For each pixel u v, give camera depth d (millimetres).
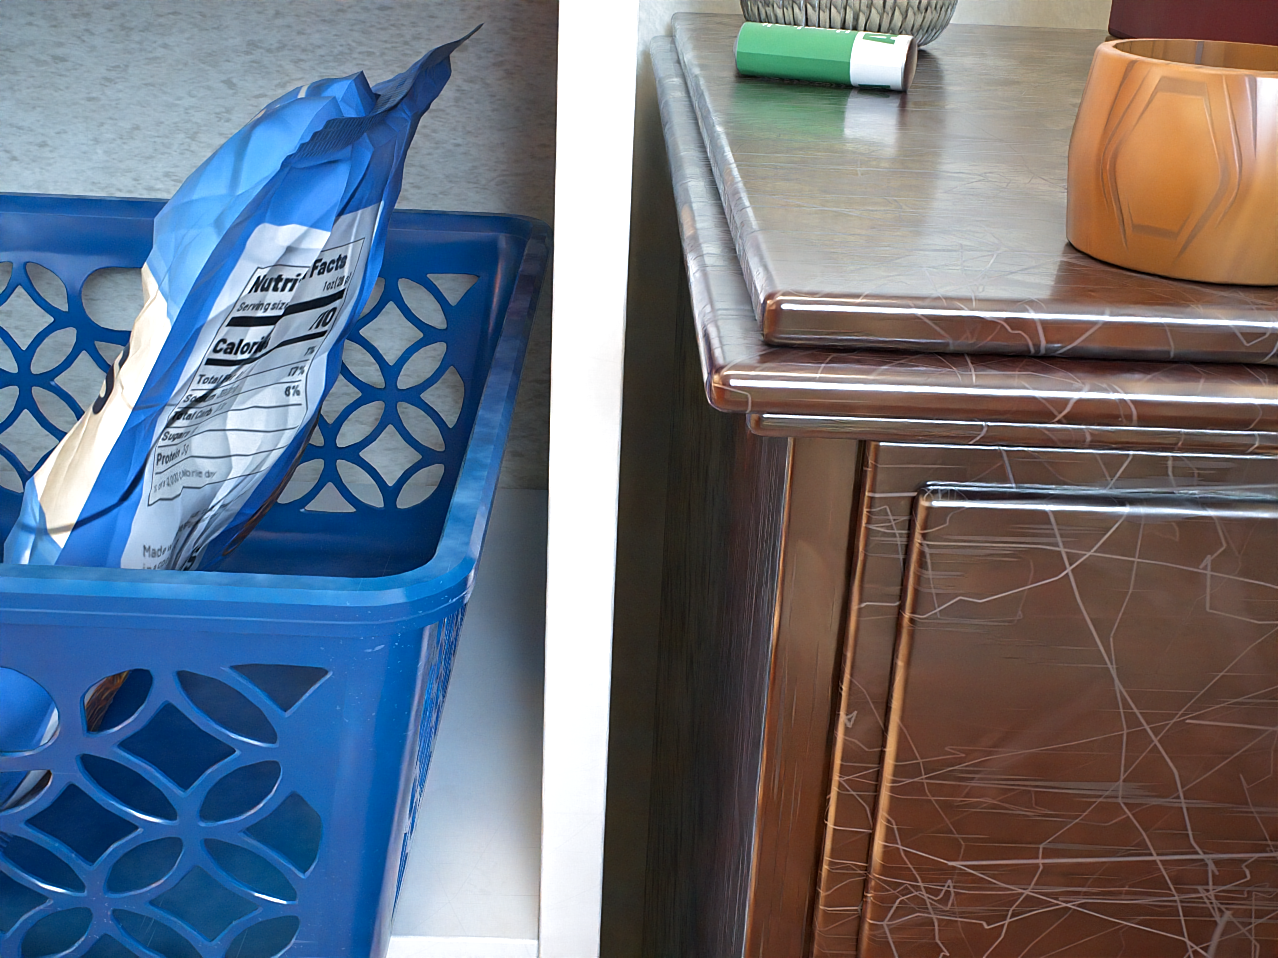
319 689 300
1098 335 218
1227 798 259
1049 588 243
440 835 429
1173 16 440
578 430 333
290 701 486
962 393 214
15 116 596
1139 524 238
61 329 631
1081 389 214
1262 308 219
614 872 753
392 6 581
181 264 314
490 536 614
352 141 322
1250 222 224
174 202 326
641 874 754
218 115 596
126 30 583
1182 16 432
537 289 479
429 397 644
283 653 295
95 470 328
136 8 580
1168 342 219
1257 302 222
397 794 326
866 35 402
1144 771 257
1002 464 238
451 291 626
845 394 213
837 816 265
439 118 598
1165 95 223
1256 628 246
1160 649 247
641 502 673
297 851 414
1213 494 241
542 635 540
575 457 335
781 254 236
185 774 446
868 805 264
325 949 344
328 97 329
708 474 413
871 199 277
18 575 281
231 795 437
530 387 643
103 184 607
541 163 605
